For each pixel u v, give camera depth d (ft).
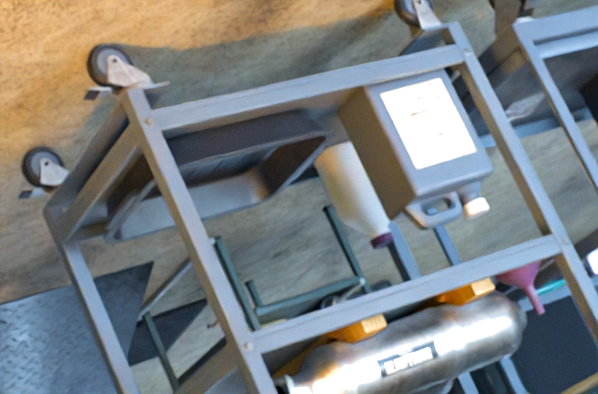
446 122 8.414
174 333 14.225
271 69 9.013
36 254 10.367
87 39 7.491
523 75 9.300
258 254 13.110
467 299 7.985
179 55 8.195
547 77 8.691
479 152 8.417
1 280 10.570
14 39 7.136
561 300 20.457
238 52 8.529
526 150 13.875
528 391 26.352
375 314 7.504
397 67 8.280
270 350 7.155
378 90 8.330
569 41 8.971
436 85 8.498
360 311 7.467
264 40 8.532
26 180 8.952
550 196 16.400
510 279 8.264
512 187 15.112
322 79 8.011
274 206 11.887
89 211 8.113
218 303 7.139
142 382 16.125
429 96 8.446
